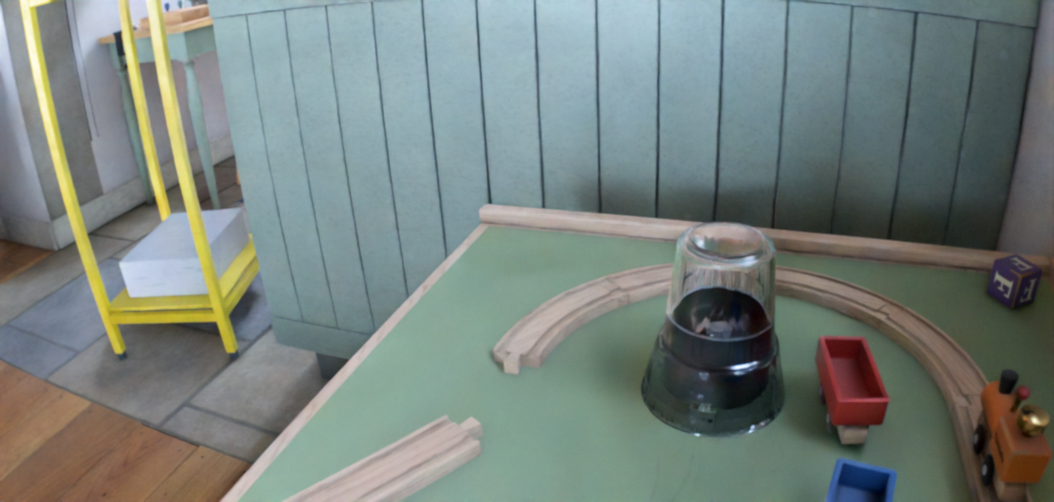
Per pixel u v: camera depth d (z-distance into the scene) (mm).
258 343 1584
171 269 1470
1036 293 613
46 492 1053
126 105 2324
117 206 2412
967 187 853
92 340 1577
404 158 1084
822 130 884
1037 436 347
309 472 432
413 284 1190
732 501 405
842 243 700
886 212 904
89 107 2221
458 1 946
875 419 422
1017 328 558
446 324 608
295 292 1289
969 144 828
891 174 880
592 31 914
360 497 399
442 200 1098
